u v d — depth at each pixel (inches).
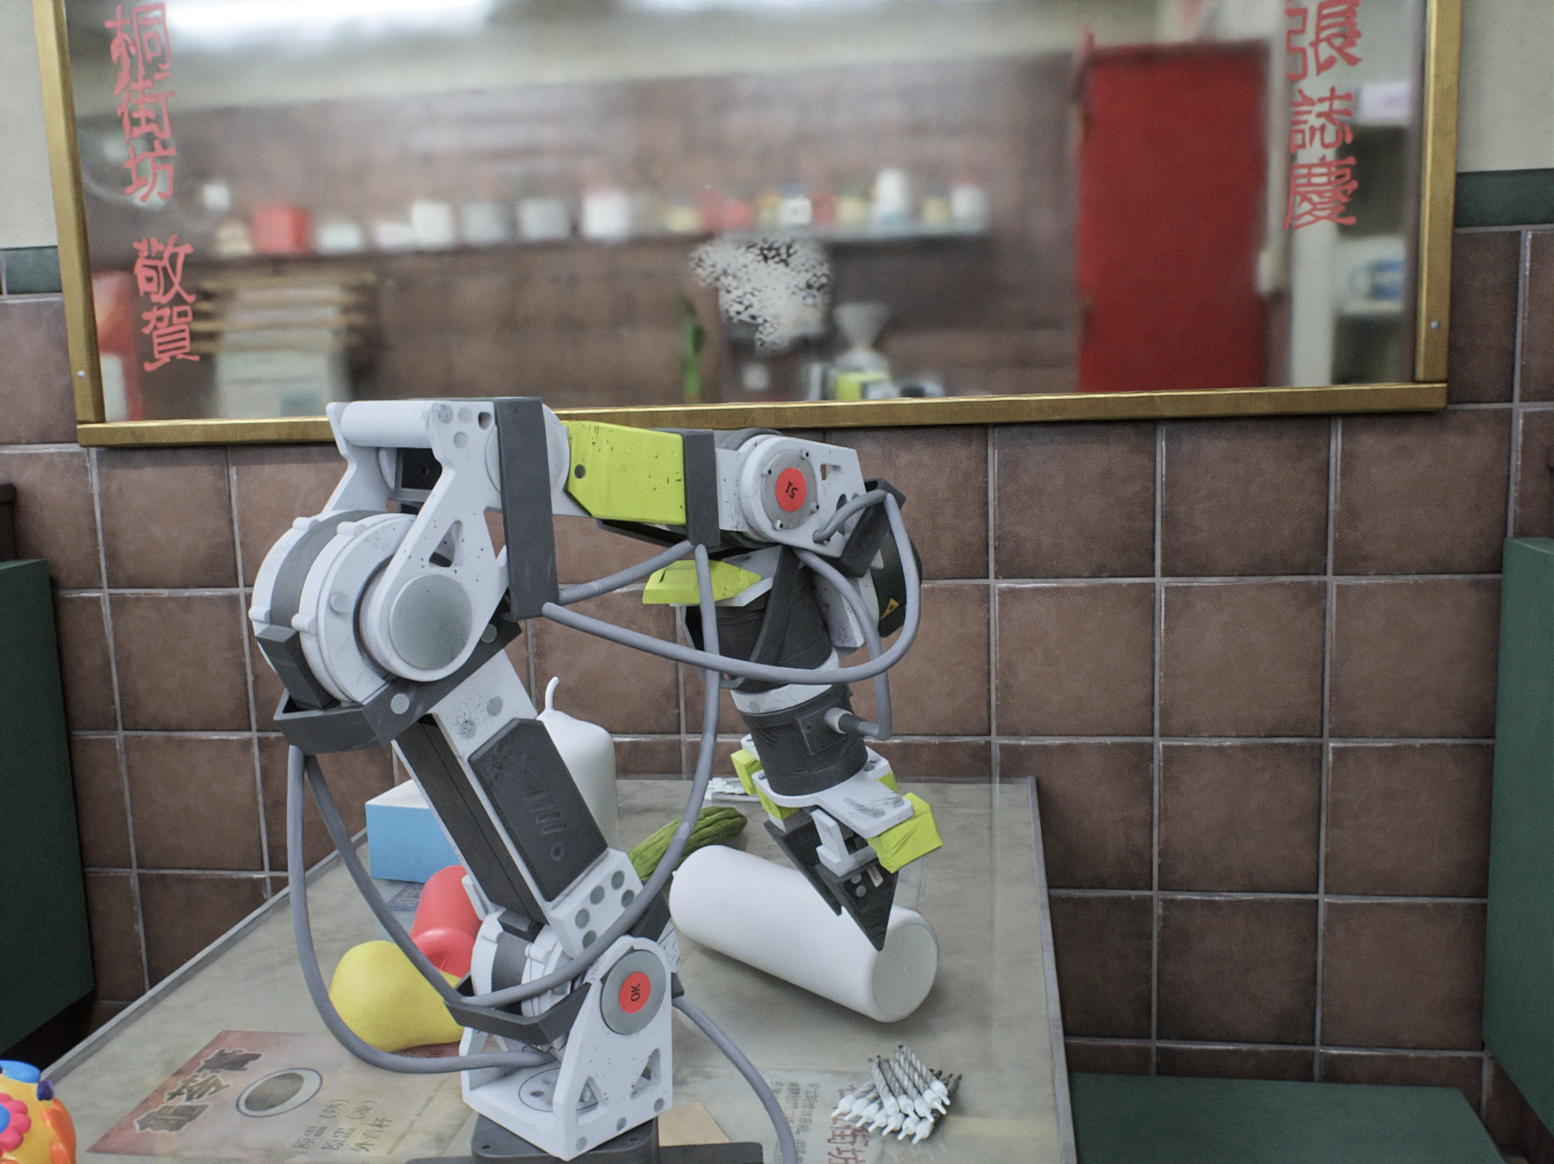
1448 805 54.32
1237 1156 51.18
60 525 61.27
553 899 24.23
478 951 25.94
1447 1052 55.87
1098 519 54.65
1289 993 56.35
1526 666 49.90
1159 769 55.82
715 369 55.48
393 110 55.82
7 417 60.85
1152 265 52.46
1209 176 51.69
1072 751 56.18
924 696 56.72
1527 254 50.97
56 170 57.88
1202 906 56.34
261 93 56.51
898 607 31.14
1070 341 53.32
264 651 22.01
